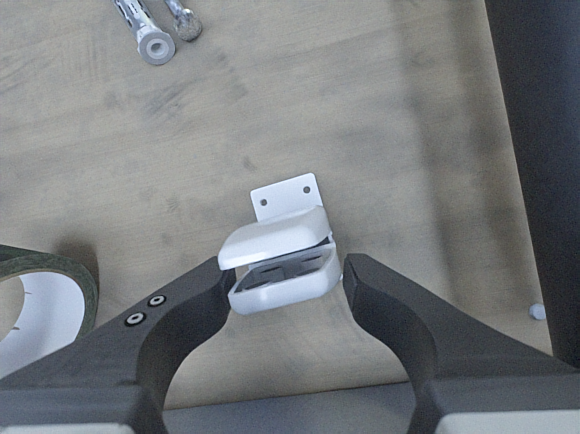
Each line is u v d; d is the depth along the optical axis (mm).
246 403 187
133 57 196
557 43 89
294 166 184
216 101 189
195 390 196
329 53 180
